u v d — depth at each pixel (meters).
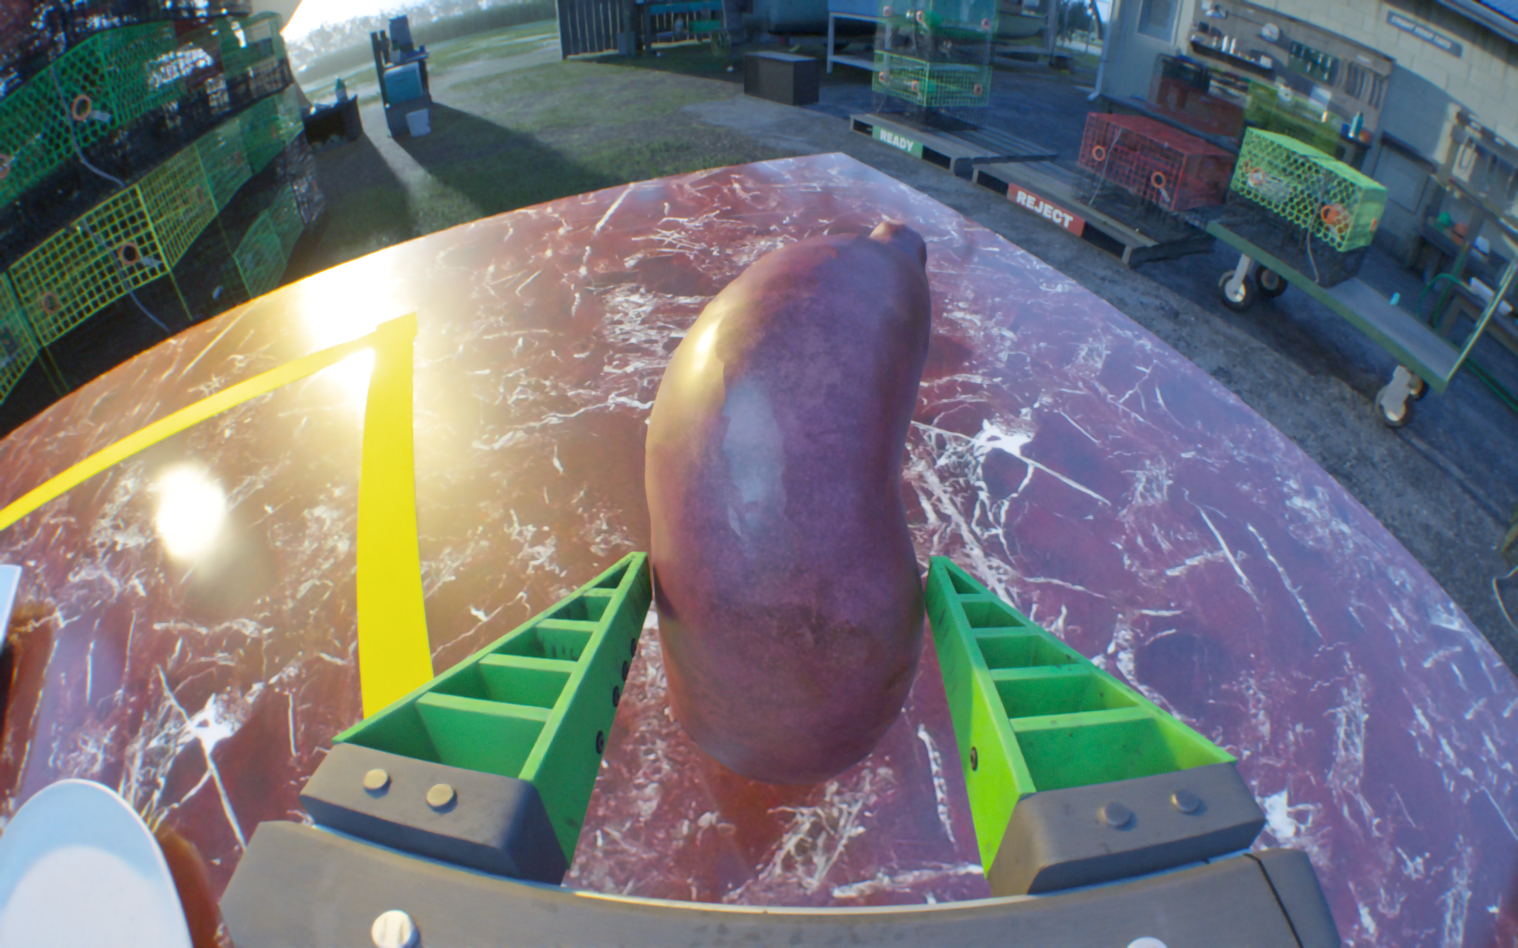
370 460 0.326
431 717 0.092
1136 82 5.983
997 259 0.522
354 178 4.123
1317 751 0.200
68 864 0.114
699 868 0.186
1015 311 0.454
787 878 0.184
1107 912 0.053
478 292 0.473
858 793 0.207
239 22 1.851
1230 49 4.613
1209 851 0.066
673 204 0.603
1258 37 4.247
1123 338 0.435
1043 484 0.320
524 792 0.075
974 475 0.324
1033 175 3.330
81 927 0.096
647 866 0.185
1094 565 0.281
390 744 0.086
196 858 0.151
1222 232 2.321
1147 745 0.089
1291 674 0.230
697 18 9.186
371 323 0.445
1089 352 0.417
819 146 3.916
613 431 0.345
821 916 0.058
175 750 0.183
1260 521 0.301
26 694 0.171
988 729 0.092
